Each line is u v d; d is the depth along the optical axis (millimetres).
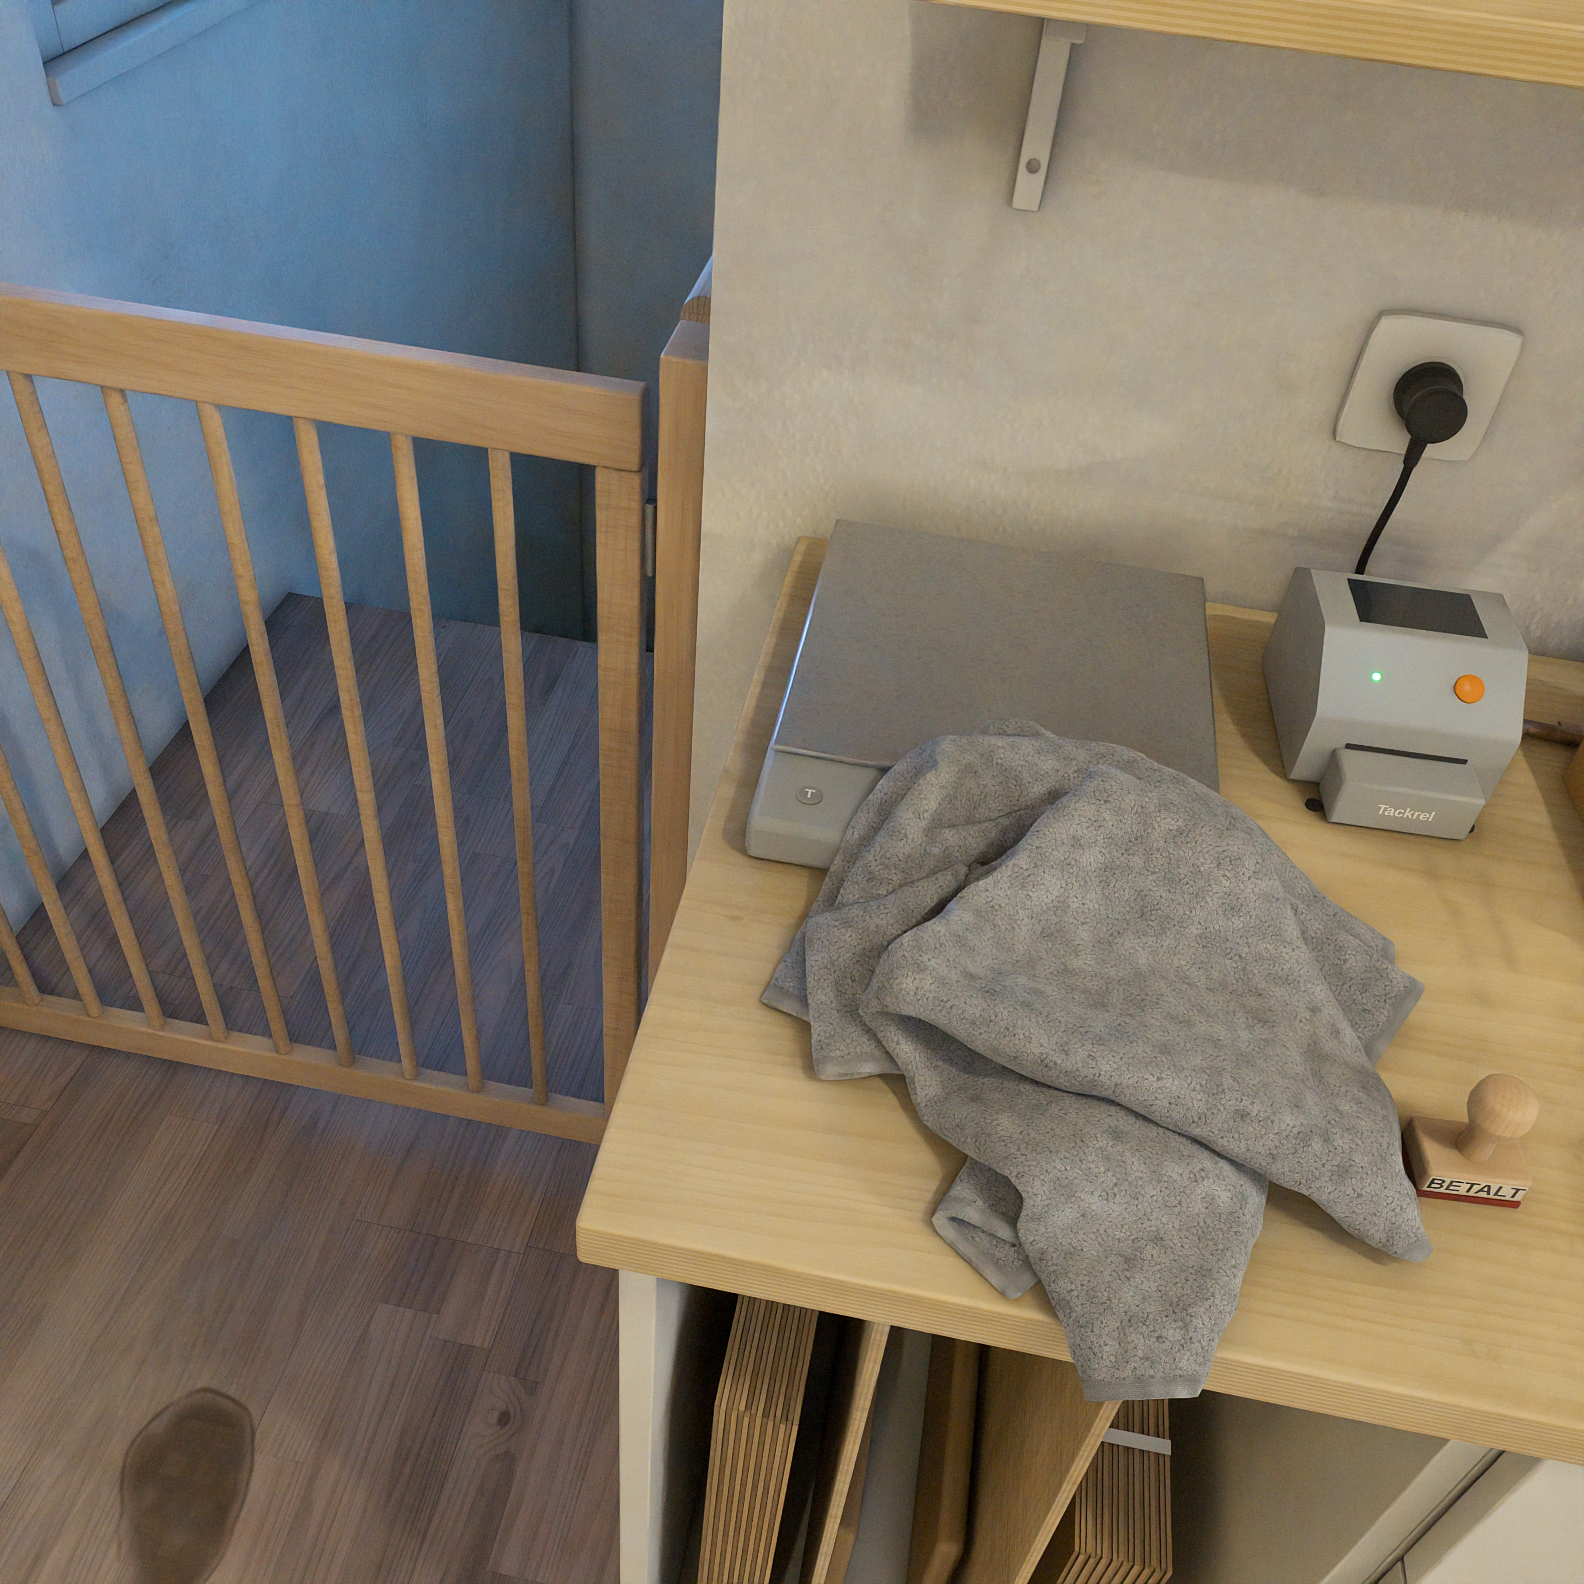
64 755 1310
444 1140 1629
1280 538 919
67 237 1660
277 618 2331
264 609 2313
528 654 2313
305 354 986
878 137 801
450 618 3215
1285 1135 574
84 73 1620
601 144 3488
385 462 2695
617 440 988
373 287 2507
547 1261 1528
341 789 2044
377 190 2455
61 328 1006
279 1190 1565
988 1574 975
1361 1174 572
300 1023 1734
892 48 769
